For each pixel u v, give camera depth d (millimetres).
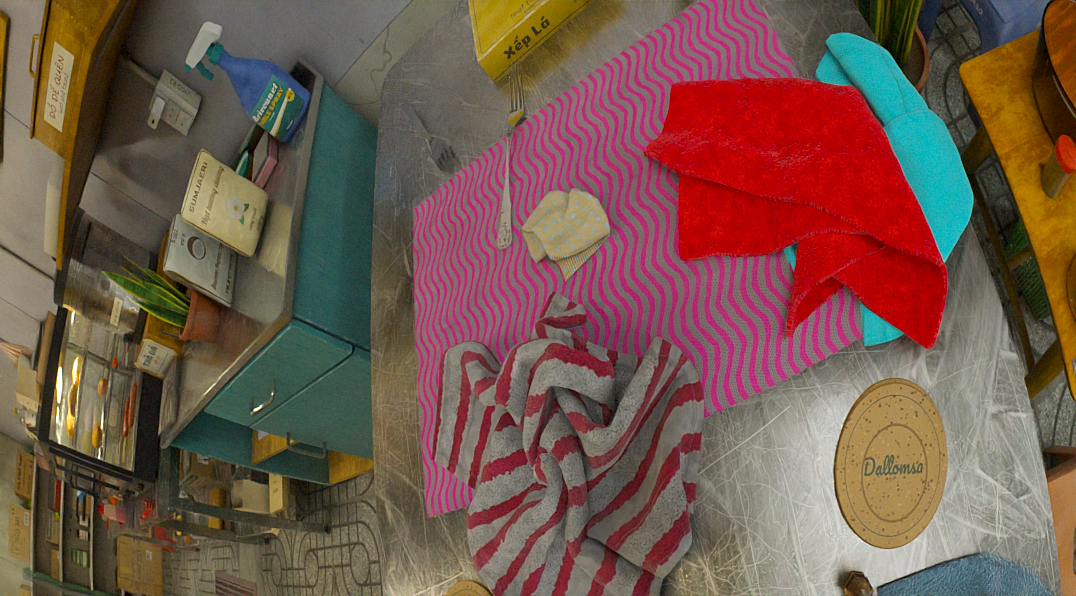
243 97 684
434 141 592
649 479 322
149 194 879
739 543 289
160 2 560
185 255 649
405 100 666
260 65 675
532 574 340
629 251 398
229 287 750
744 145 345
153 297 645
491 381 375
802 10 364
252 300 695
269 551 1847
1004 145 391
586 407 351
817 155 296
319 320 686
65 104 389
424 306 518
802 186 296
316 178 757
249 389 771
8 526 1520
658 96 424
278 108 729
